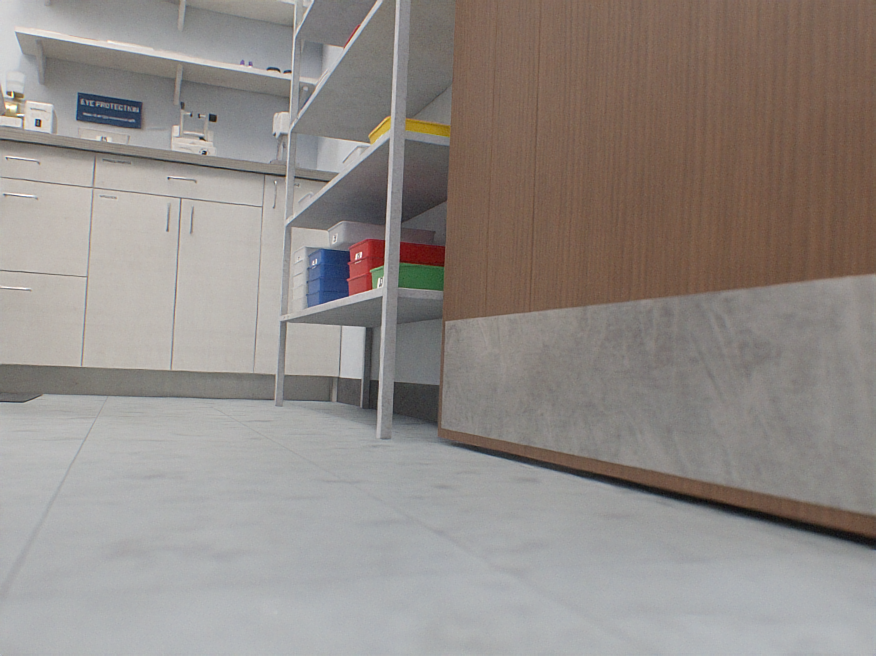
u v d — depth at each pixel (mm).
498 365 1283
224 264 2997
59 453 1093
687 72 905
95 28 3452
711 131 863
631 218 984
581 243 1084
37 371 2831
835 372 700
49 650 359
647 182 960
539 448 1153
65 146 2795
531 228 1213
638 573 548
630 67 1005
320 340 3119
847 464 684
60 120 3390
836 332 701
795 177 755
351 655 367
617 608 461
